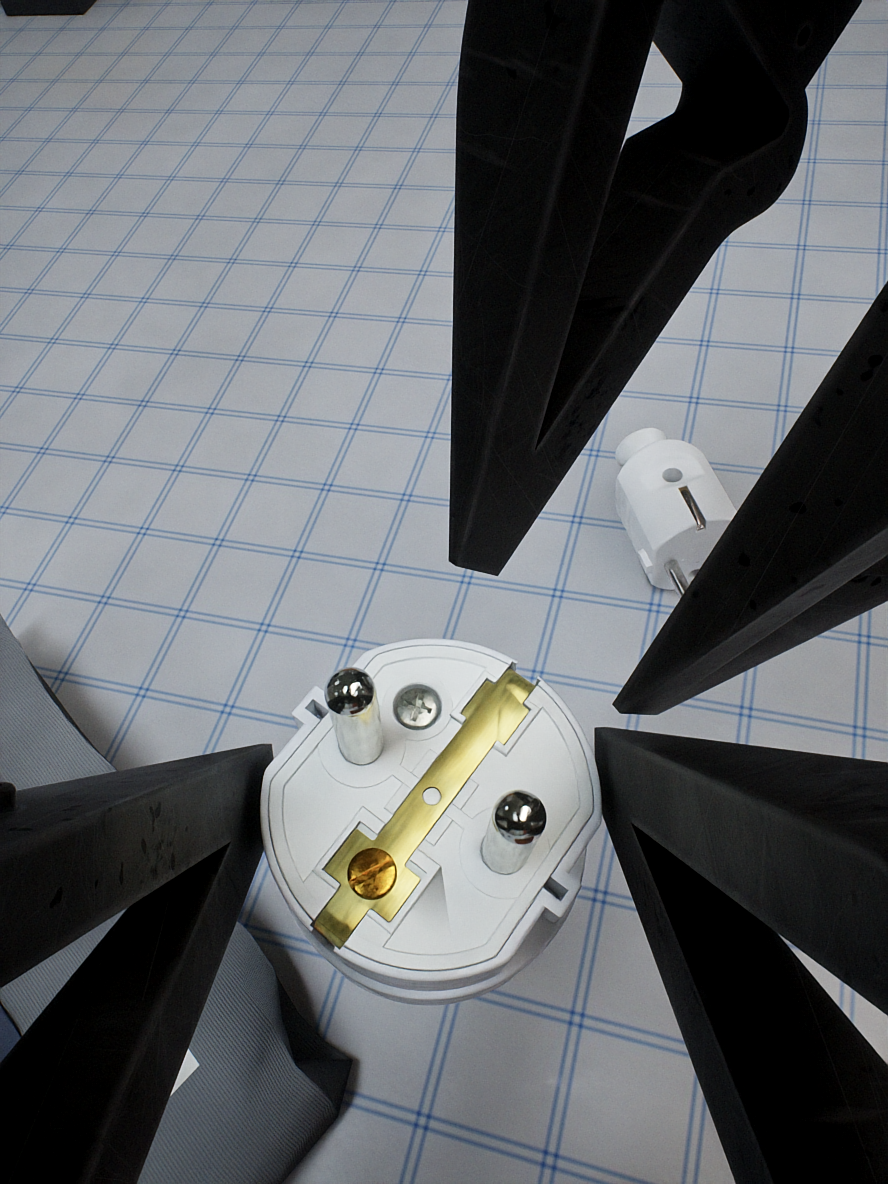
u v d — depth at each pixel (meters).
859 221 0.436
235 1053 0.235
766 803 0.069
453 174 0.502
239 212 0.509
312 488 0.386
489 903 0.113
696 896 0.099
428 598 0.347
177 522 0.386
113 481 0.404
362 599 0.351
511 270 0.108
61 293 0.488
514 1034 0.260
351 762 0.119
